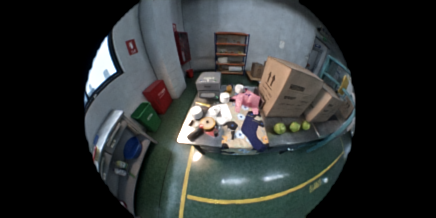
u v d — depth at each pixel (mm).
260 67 2166
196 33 2031
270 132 527
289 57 2215
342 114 535
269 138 495
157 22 636
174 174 792
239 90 813
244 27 1793
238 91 824
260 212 439
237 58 2685
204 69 3122
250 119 605
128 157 613
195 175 813
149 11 384
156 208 398
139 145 754
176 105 1708
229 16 1556
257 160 927
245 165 896
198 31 1979
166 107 1573
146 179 654
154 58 1073
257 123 577
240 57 2641
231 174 827
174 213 420
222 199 614
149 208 355
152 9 377
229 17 1583
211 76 747
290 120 591
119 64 544
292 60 2263
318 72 2266
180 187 685
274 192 590
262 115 642
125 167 528
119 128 462
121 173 411
